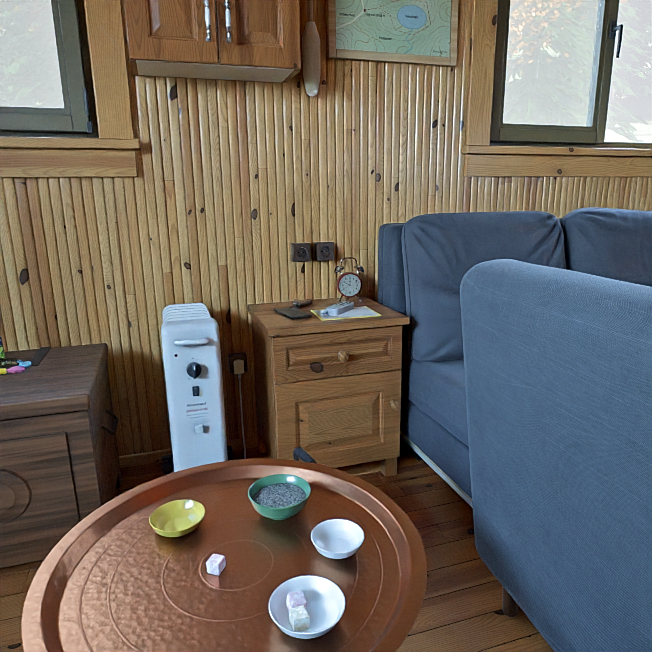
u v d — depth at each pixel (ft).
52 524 4.257
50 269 5.512
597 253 6.149
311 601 2.513
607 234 6.165
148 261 5.782
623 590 2.267
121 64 5.211
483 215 5.834
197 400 4.835
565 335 2.320
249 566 2.788
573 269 6.276
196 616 2.454
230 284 6.123
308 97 5.905
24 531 4.200
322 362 5.289
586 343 2.196
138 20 4.659
